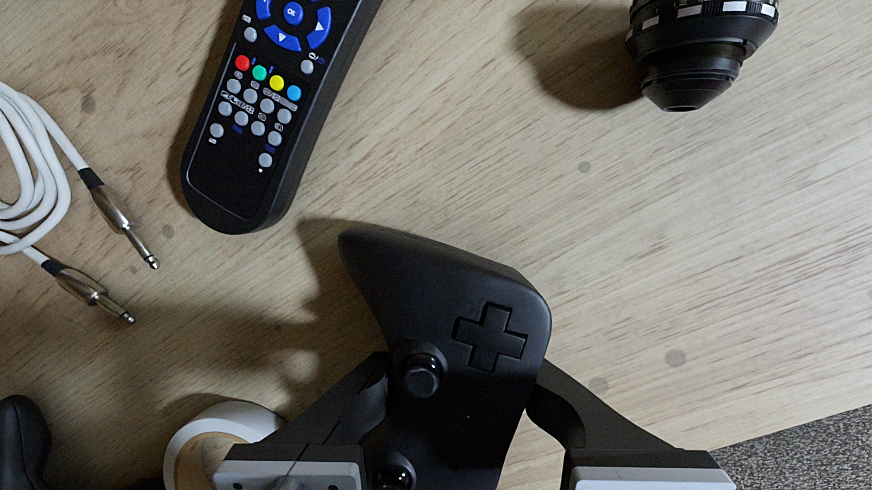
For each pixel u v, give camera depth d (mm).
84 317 248
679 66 123
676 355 170
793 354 159
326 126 190
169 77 206
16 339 266
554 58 162
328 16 158
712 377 168
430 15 171
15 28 224
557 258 175
